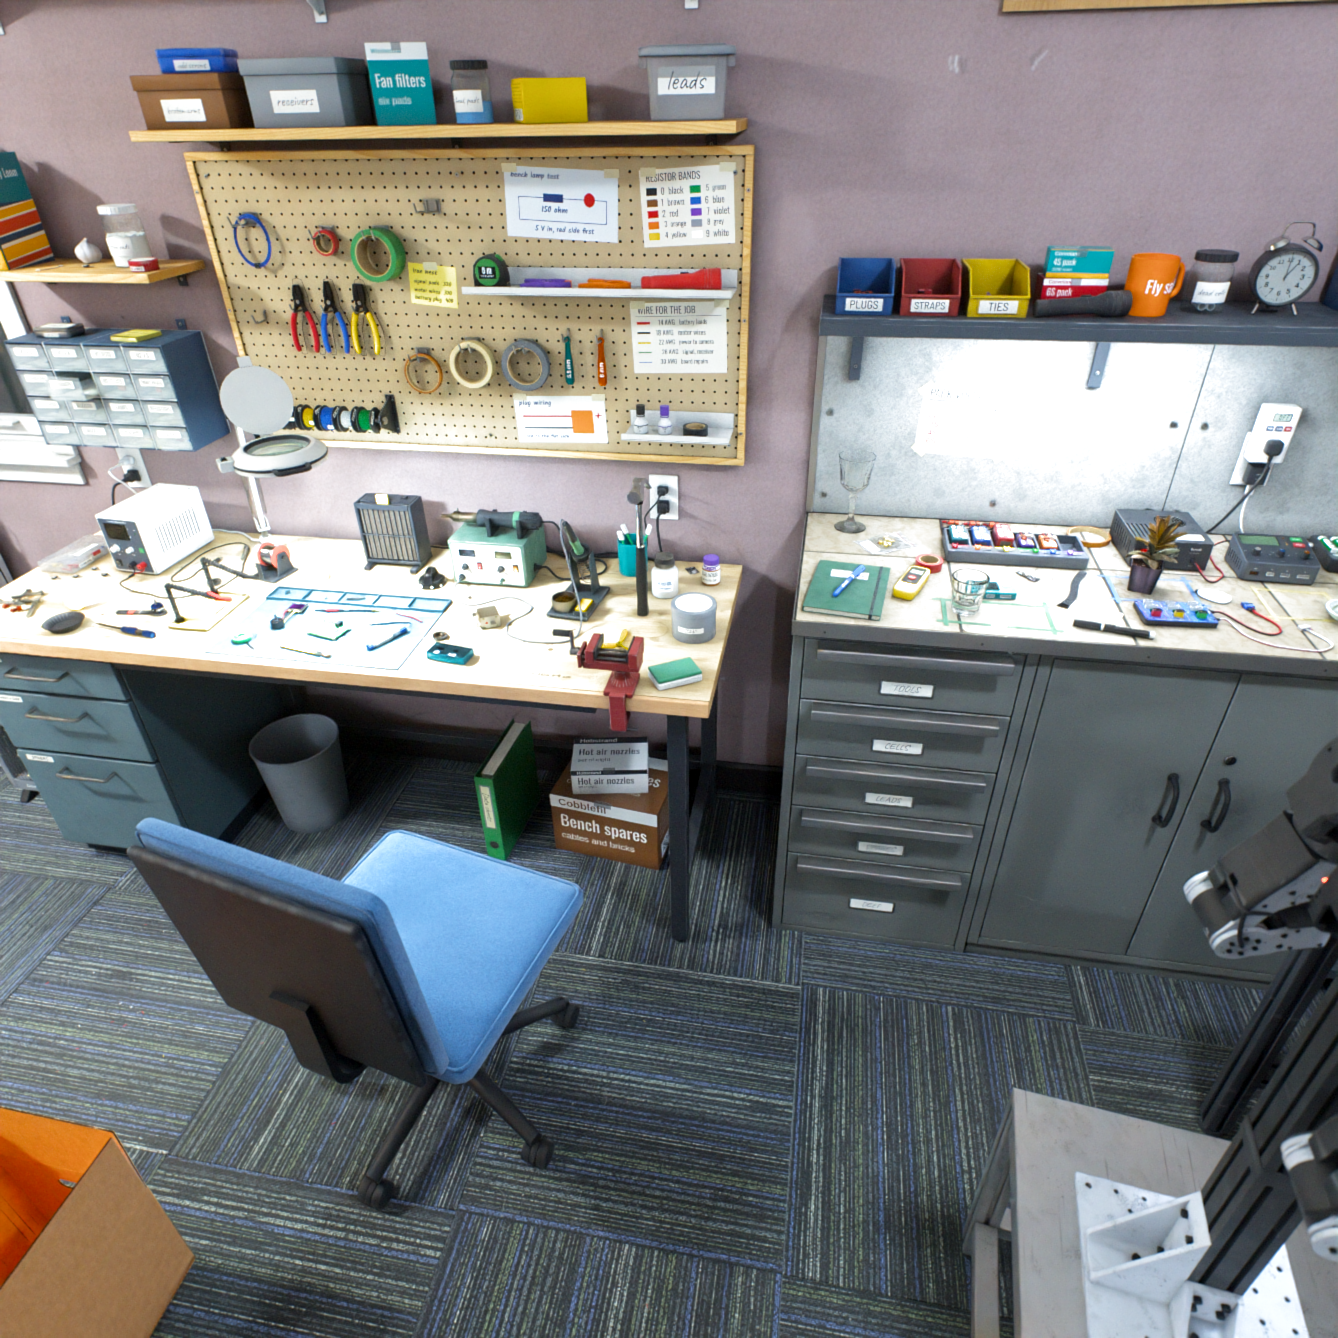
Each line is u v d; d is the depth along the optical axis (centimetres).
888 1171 168.6
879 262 175.4
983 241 173.0
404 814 255.4
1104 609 167.8
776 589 223.4
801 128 168.2
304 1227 162.2
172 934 220.0
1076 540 188.5
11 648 196.4
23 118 193.4
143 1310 146.0
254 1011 141.9
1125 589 174.4
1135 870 187.4
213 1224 162.9
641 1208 163.8
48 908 227.9
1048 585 176.4
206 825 234.8
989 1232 146.7
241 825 250.4
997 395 187.3
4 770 259.7
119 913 226.0
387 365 207.0
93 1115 180.9
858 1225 160.7
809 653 172.5
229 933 125.2
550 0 164.3
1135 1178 121.5
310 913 111.8
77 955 215.1
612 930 218.5
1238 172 159.7
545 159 177.0
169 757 218.9
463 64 159.3
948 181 168.6
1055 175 165.0
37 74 187.9
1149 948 198.9
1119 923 196.4
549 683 177.0
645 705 172.7
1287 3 146.2
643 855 233.5
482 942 158.3
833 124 166.9
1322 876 87.7
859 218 174.7
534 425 208.5
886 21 157.0
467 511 227.3
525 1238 159.9
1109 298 157.6
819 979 205.3
